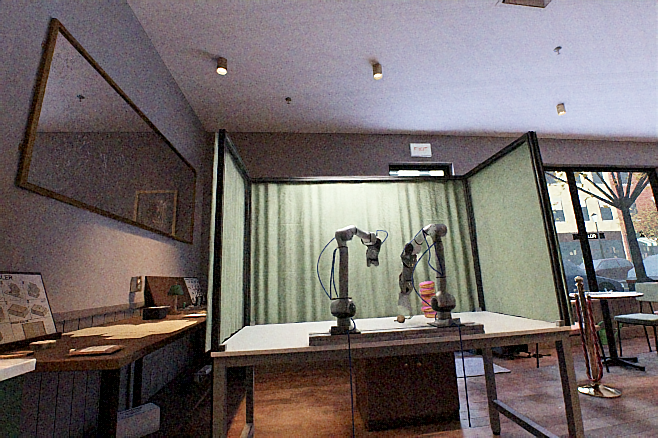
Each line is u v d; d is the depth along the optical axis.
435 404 2.113
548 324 1.458
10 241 1.197
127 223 2.075
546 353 3.652
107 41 1.864
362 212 2.211
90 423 1.629
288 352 1.253
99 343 1.164
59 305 1.453
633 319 3.174
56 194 1.425
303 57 2.755
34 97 1.312
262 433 2.077
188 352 3.191
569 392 1.330
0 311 1.072
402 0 2.205
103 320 1.797
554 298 1.505
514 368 3.181
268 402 2.624
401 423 2.104
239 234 1.934
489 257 2.073
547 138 4.670
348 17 2.339
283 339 1.443
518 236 1.754
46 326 1.248
